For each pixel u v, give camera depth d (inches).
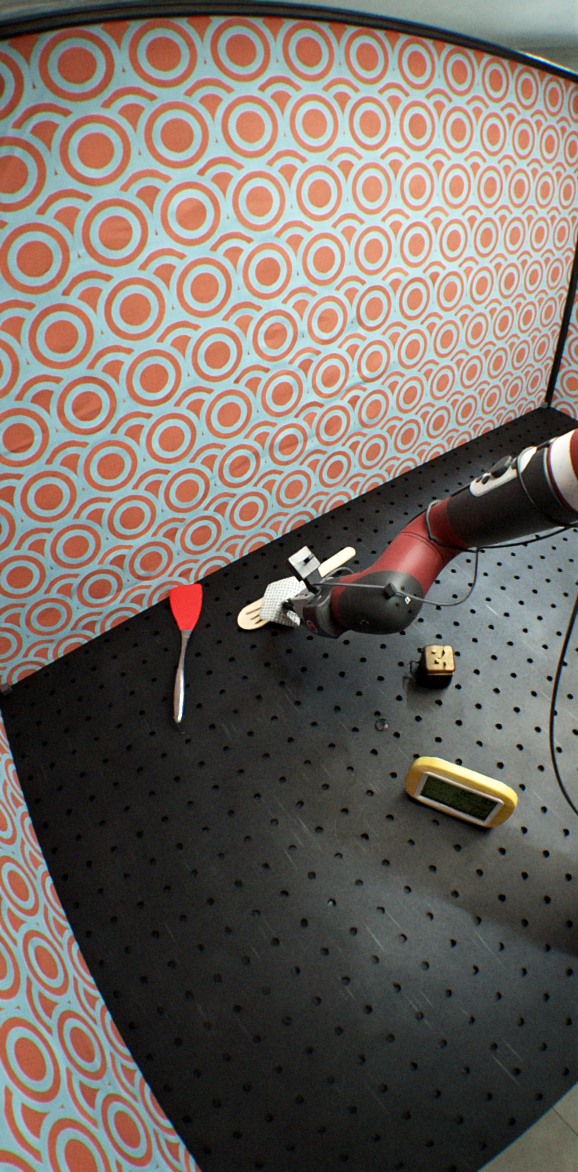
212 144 20.30
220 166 21.43
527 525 19.61
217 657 36.35
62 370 24.41
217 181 21.99
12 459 25.75
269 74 18.65
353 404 39.60
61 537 31.16
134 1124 14.00
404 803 27.87
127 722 33.11
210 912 24.29
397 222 29.95
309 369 34.72
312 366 34.69
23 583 31.31
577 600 13.02
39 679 36.09
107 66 14.69
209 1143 15.40
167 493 34.42
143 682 35.31
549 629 35.24
